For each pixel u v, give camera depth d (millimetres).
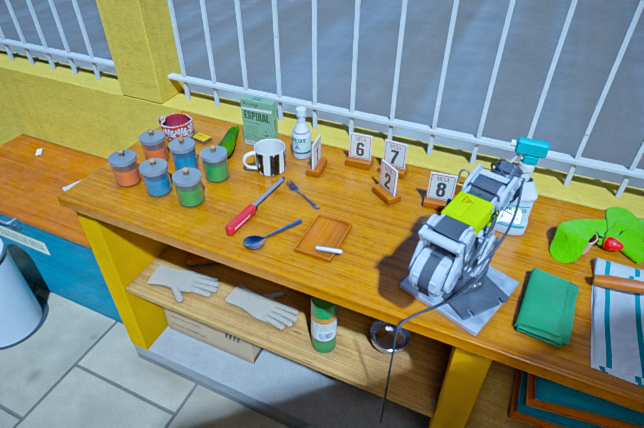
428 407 1266
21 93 2161
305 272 1121
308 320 1491
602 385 891
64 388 1813
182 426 1696
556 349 952
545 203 1320
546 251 1171
